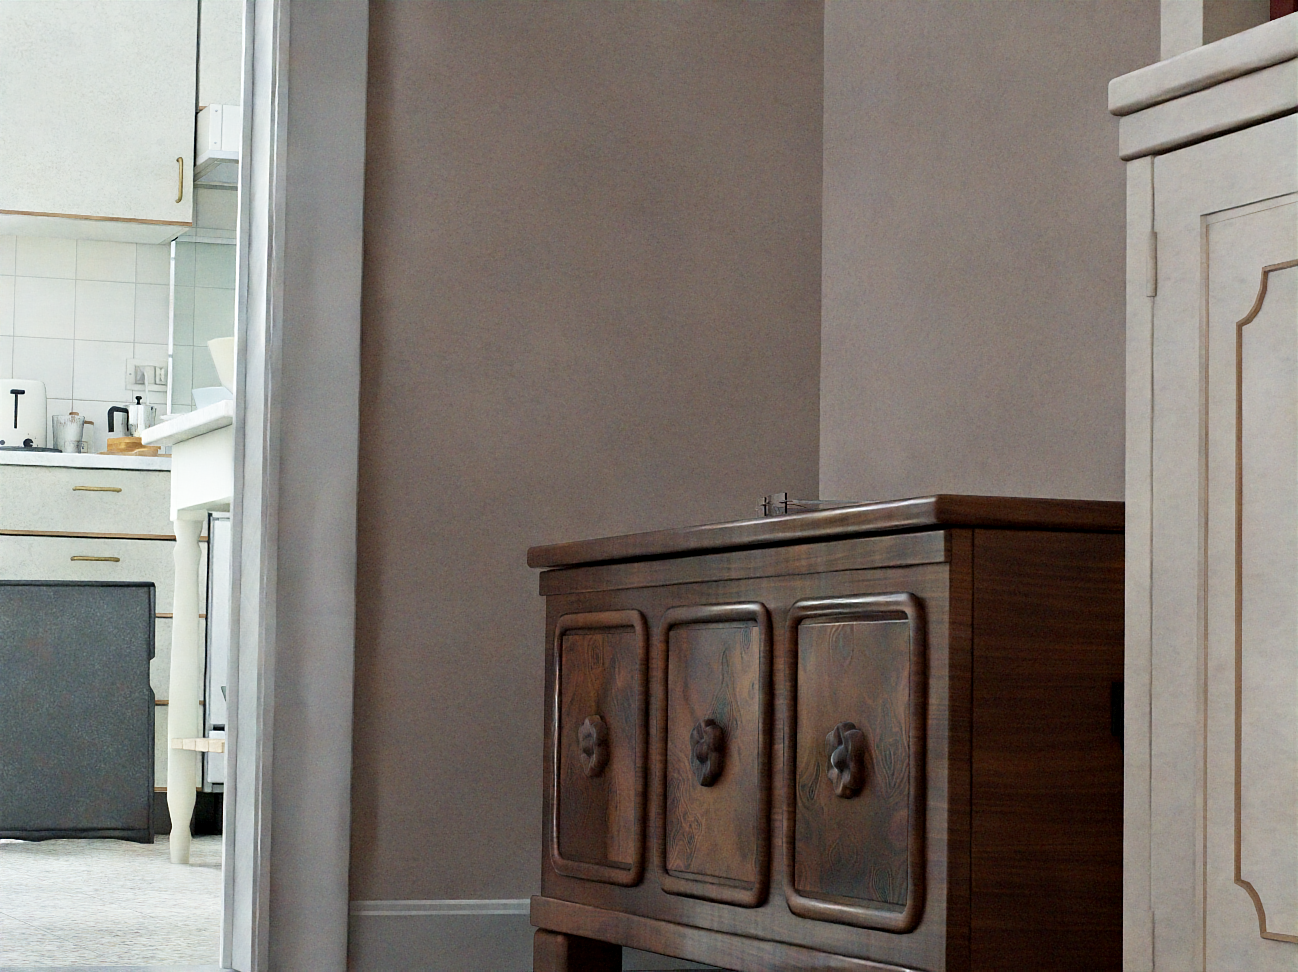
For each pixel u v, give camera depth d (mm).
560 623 3492
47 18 7533
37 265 7826
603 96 3875
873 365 3806
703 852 3078
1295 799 2231
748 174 3937
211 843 6923
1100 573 2644
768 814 2932
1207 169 2379
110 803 6845
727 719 3032
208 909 4776
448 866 3749
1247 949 2283
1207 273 2371
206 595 7356
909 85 3740
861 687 2744
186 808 6080
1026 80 3455
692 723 3118
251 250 3790
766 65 3954
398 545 3751
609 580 3349
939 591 2613
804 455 3941
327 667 3694
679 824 3141
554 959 3467
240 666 3761
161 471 7324
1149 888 2422
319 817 3682
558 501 3824
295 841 3674
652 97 3898
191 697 6092
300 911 3670
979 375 3536
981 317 3537
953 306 3605
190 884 5403
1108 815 2634
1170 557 2409
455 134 3805
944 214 3637
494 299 3810
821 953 2788
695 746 3066
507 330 3814
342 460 3714
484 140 3818
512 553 3800
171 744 6086
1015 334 3457
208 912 4710
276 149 3716
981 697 2599
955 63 3624
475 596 3780
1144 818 2431
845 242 3898
